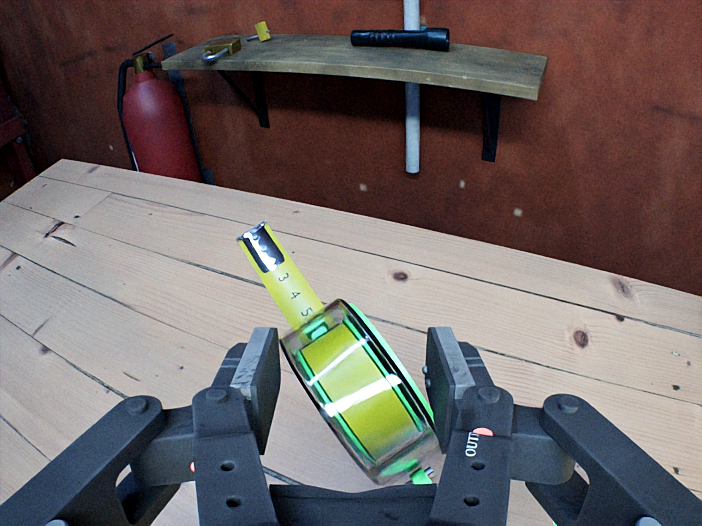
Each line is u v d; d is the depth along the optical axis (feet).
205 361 1.265
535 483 0.337
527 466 0.332
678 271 2.439
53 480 0.245
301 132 3.075
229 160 3.514
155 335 1.348
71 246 1.743
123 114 2.981
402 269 1.513
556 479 0.327
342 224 1.723
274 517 0.218
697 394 1.035
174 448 0.327
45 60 3.738
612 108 2.112
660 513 0.214
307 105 2.924
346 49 2.257
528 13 2.022
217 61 2.314
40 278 1.596
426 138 2.717
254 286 1.493
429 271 1.497
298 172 3.298
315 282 1.491
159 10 2.902
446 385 0.385
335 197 3.294
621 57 1.932
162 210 1.891
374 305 1.397
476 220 2.909
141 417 0.320
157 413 0.326
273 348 0.462
